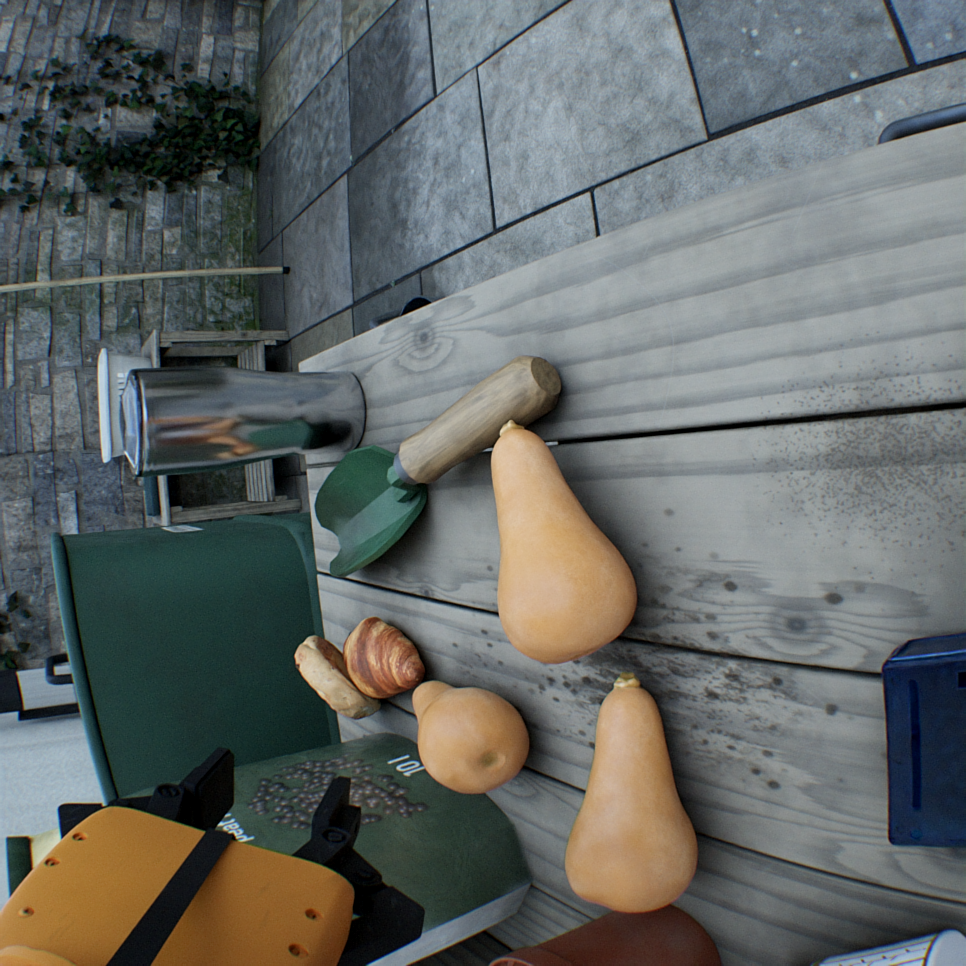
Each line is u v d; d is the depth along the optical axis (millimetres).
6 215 2489
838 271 228
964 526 194
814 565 248
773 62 1023
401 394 494
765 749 266
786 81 1012
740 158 1126
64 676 697
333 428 525
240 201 3225
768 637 266
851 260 222
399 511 498
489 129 1713
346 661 533
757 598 271
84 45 2655
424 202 1991
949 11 713
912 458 211
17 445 2547
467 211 1823
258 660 734
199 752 678
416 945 360
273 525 849
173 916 134
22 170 2520
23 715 963
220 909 151
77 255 2719
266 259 3152
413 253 2061
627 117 1331
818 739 244
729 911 276
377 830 396
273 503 2859
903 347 209
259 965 133
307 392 512
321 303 2633
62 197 2662
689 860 263
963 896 175
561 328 357
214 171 3136
